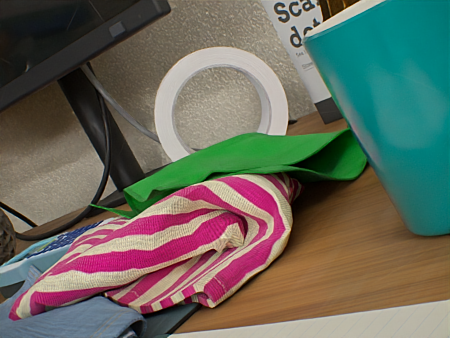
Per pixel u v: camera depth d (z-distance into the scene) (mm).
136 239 478
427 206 363
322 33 355
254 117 955
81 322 447
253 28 908
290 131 832
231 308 425
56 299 493
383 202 459
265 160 570
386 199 461
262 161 569
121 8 731
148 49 997
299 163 611
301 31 737
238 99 956
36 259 716
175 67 710
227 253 490
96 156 1117
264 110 750
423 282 334
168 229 480
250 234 492
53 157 1164
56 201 1198
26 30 807
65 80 971
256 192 473
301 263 434
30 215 1242
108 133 963
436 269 339
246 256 452
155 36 983
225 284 436
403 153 357
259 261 450
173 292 466
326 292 378
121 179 988
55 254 693
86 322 444
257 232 488
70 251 572
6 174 1233
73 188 1167
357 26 342
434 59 339
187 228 485
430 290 324
